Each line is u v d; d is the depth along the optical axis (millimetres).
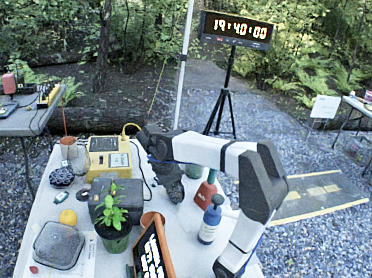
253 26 1742
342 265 1438
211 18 1662
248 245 456
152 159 591
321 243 1621
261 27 1755
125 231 625
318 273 1385
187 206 872
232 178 2227
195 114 3335
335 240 1649
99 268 605
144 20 3692
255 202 385
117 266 622
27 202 1594
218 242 747
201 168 988
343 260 1482
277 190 395
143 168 1029
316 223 1808
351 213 1932
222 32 1733
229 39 1768
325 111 2773
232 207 1882
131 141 1187
